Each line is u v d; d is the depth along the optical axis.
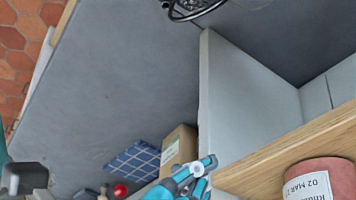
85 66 0.734
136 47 0.679
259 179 0.442
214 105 0.546
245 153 0.548
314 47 0.651
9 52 1.824
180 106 0.834
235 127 0.558
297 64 0.692
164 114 0.867
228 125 0.549
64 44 0.684
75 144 1.026
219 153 0.509
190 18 0.476
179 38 0.653
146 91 0.794
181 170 0.224
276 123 0.642
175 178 0.219
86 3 0.598
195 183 0.229
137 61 0.712
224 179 0.452
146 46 0.675
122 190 1.225
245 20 0.608
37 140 1.019
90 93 0.813
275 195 0.483
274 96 0.677
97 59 0.714
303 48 0.655
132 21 0.625
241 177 0.440
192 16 0.473
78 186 1.300
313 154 0.380
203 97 0.557
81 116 0.897
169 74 0.740
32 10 1.582
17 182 0.150
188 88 0.775
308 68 0.699
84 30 0.650
